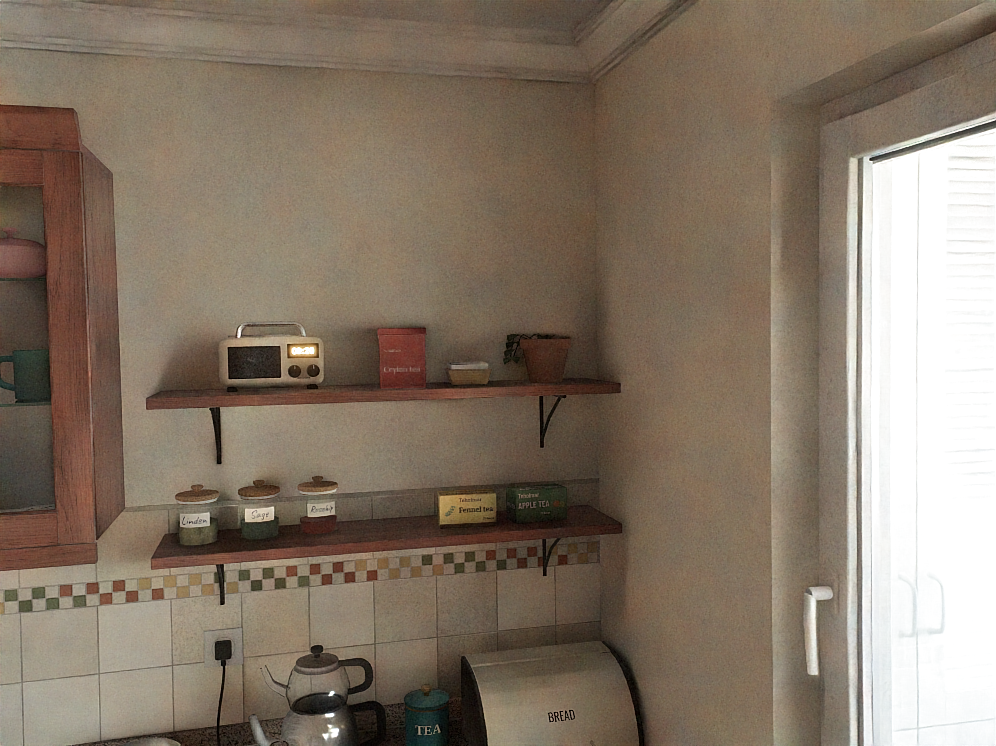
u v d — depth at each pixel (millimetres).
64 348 1620
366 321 2076
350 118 2049
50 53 1896
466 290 2131
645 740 1992
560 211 2180
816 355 1461
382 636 2108
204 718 2018
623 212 2029
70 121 1579
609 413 2148
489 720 1889
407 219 2090
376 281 2078
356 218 2061
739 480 1550
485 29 2025
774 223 1433
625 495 2063
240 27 1932
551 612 2208
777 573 1460
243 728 2026
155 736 1983
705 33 1631
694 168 1684
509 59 2104
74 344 1624
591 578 2229
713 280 1622
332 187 2045
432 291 2111
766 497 1466
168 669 1995
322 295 2050
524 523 2011
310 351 1912
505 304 2156
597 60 2098
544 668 2011
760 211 1461
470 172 2122
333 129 2041
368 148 2062
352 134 2052
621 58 1993
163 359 1973
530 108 2151
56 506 1632
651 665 1946
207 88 1972
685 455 1752
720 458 1614
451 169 2110
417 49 2044
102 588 1954
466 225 2125
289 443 2046
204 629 2010
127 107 1935
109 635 1962
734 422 1561
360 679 2100
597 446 2228
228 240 1995
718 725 1654
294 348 1901
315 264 2043
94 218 1719
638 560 1999
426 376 2116
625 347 2038
